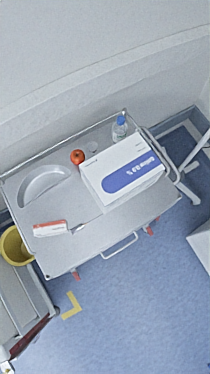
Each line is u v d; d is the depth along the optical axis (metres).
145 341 1.441
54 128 0.971
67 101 0.766
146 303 1.535
